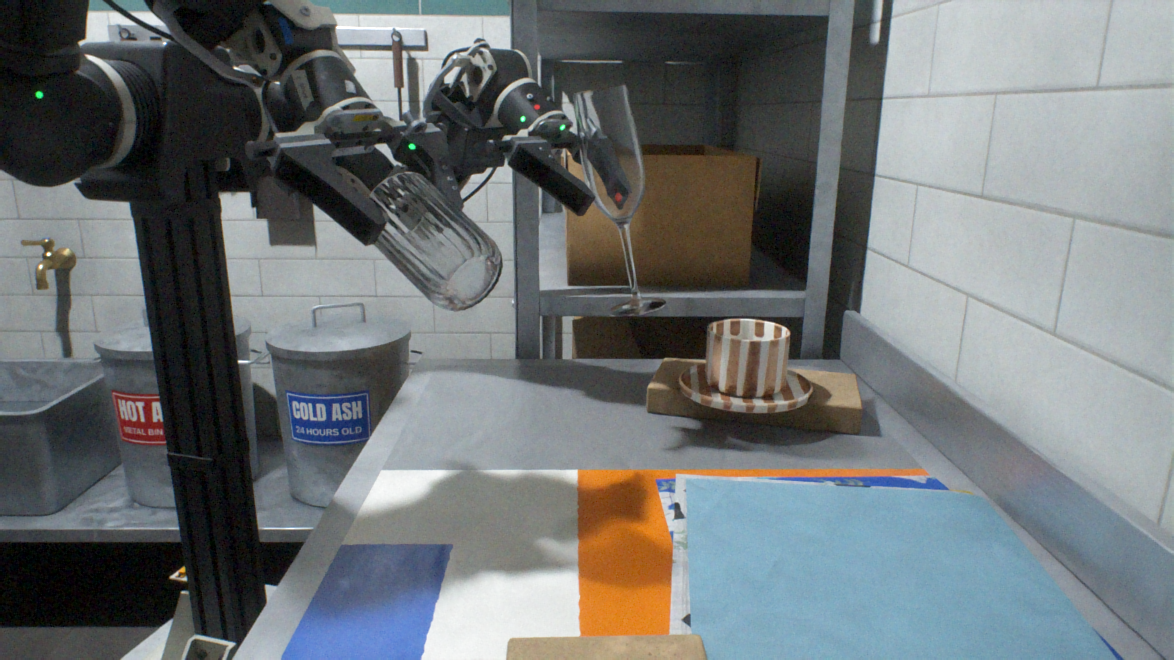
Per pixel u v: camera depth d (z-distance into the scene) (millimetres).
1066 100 639
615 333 1446
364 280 2042
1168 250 528
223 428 885
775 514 644
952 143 833
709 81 1909
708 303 1089
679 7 983
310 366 1661
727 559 578
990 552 591
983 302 769
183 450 878
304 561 579
